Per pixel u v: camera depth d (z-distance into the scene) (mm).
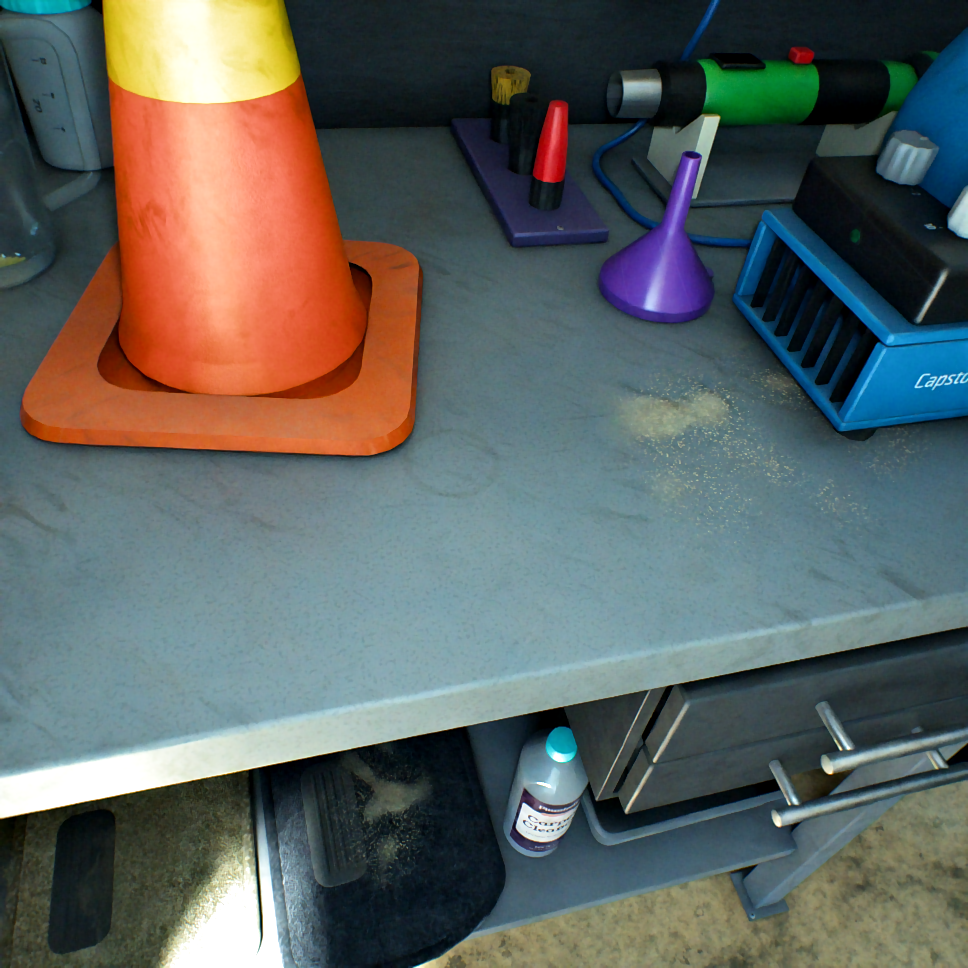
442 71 726
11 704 313
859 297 430
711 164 722
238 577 365
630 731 520
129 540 375
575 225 606
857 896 1142
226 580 363
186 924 865
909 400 449
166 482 402
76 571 360
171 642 338
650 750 525
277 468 416
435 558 382
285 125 376
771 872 1056
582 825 985
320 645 343
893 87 660
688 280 535
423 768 1010
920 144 440
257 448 417
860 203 437
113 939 849
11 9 546
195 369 427
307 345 440
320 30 677
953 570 405
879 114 676
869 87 654
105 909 868
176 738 309
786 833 999
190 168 365
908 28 809
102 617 344
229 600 356
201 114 352
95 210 586
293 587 364
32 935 846
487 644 351
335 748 345
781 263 525
